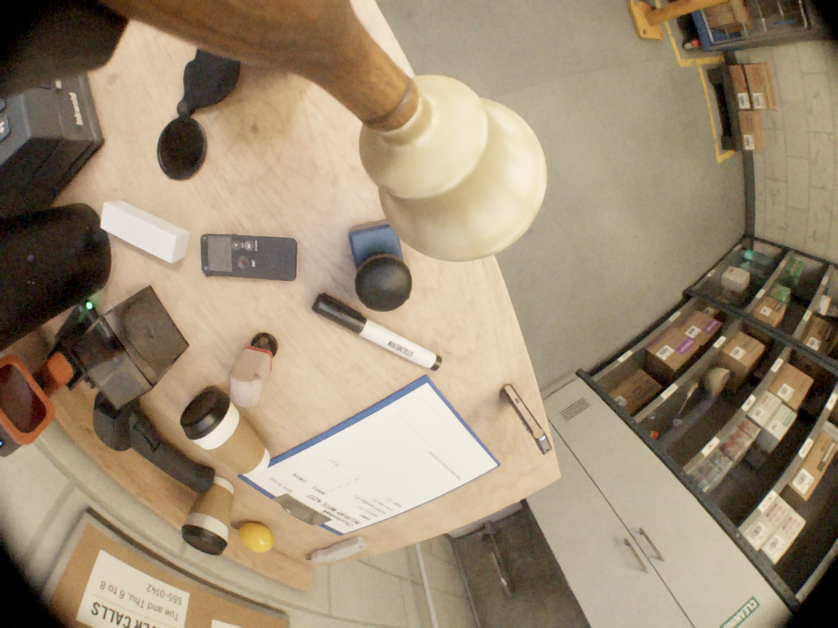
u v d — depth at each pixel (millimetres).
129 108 155
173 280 224
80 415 215
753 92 856
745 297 1489
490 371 327
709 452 806
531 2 854
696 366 1170
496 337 312
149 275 216
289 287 252
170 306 231
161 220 198
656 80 1058
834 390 490
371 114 59
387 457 344
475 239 122
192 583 226
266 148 206
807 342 789
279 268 231
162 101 164
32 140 75
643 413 1169
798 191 974
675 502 723
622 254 1395
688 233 1460
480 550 1314
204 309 241
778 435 641
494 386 337
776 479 572
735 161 1350
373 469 349
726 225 1535
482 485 417
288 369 280
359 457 336
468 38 899
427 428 336
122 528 196
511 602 975
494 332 309
